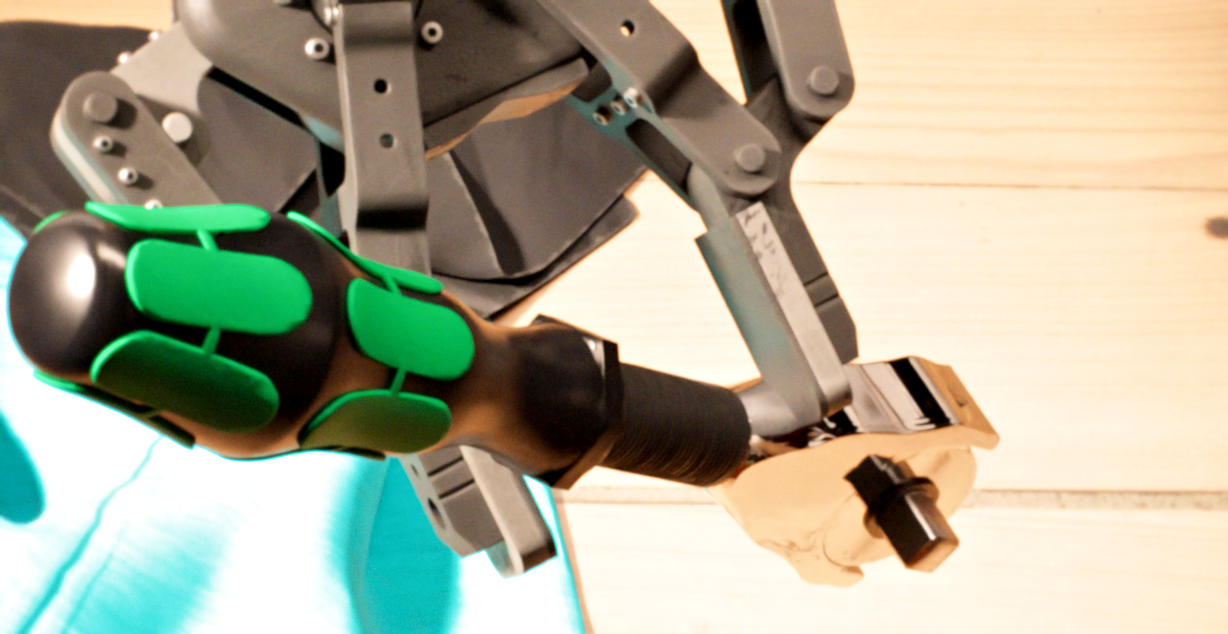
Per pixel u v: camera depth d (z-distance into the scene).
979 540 0.774
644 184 0.808
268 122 0.791
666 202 0.807
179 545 0.716
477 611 0.749
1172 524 0.780
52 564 0.704
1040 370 0.795
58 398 0.759
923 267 0.805
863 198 0.812
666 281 0.797
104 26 0.797
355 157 0.522
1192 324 0.804
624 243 0.801
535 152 0.807
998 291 0.803
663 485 0.773
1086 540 0.776
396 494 0.762
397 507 0.761
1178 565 0.775
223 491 0.723
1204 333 0.803
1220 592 0.773
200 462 0.734
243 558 0.720
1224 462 0.788
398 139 0.524
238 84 0.540
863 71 0.828
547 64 0.539
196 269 0.446
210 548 0.719
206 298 0.446
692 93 0.543
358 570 0.727
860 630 0.761
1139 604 0.770
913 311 0.799
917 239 0.808
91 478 0.738
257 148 0.789
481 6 0.537
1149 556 0.776
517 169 0.805
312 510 0.725
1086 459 0.785
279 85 0.529
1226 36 0.841
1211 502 0.783
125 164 0.517
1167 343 0.801
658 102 0.539
